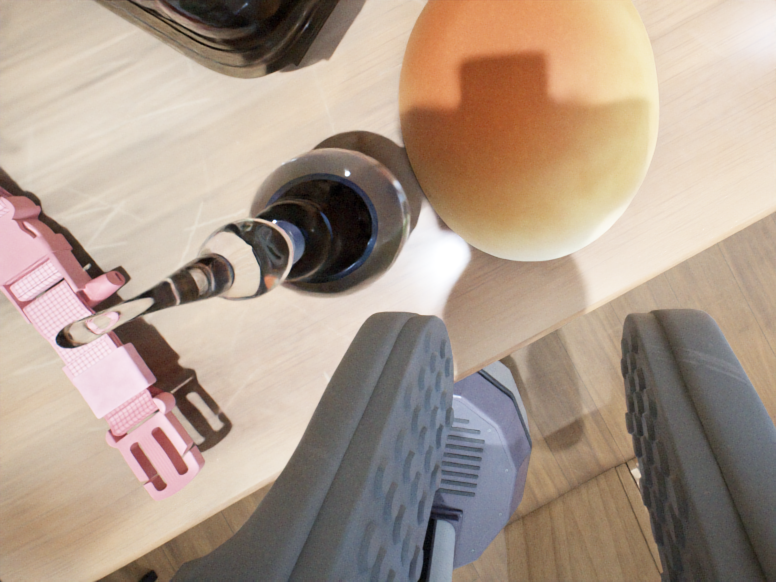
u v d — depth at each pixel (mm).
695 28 216
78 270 205
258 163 213
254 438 219
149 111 210
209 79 210
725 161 219
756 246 1124
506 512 877
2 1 206
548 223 163
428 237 217
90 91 209
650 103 164
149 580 1101
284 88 212
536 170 149
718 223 220
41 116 209
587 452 1138
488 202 161
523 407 1048
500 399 915
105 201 212
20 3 207
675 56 216
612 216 178
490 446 869
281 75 211
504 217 163
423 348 50
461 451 868
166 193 212
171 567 1121
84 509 218
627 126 153
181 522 220
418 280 218
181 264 214
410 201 216
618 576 893
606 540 971
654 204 219
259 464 220
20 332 214
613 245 219
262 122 212
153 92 210
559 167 149
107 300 214
